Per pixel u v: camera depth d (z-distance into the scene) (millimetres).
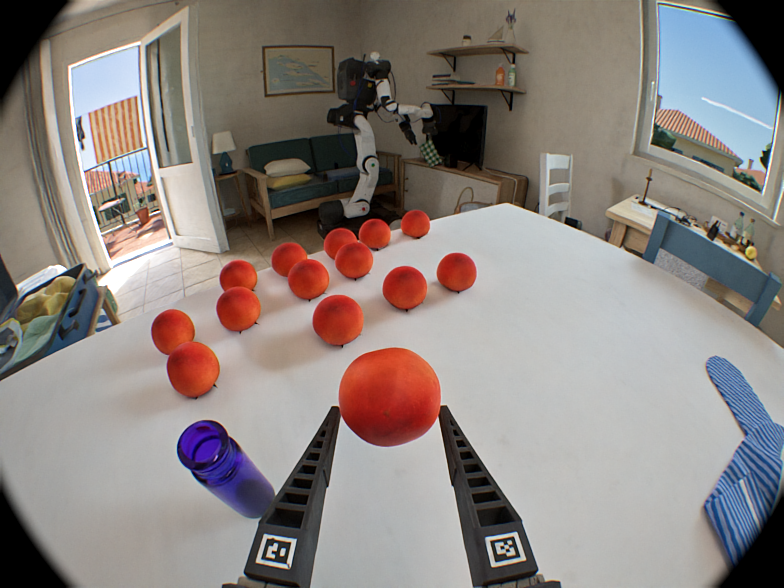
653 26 780
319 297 404
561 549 141
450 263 394
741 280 359
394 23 2174
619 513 152
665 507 141
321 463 119
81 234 1773
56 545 77
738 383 219
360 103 1863
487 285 431
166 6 1274
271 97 2436
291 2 1955
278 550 73
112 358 282
